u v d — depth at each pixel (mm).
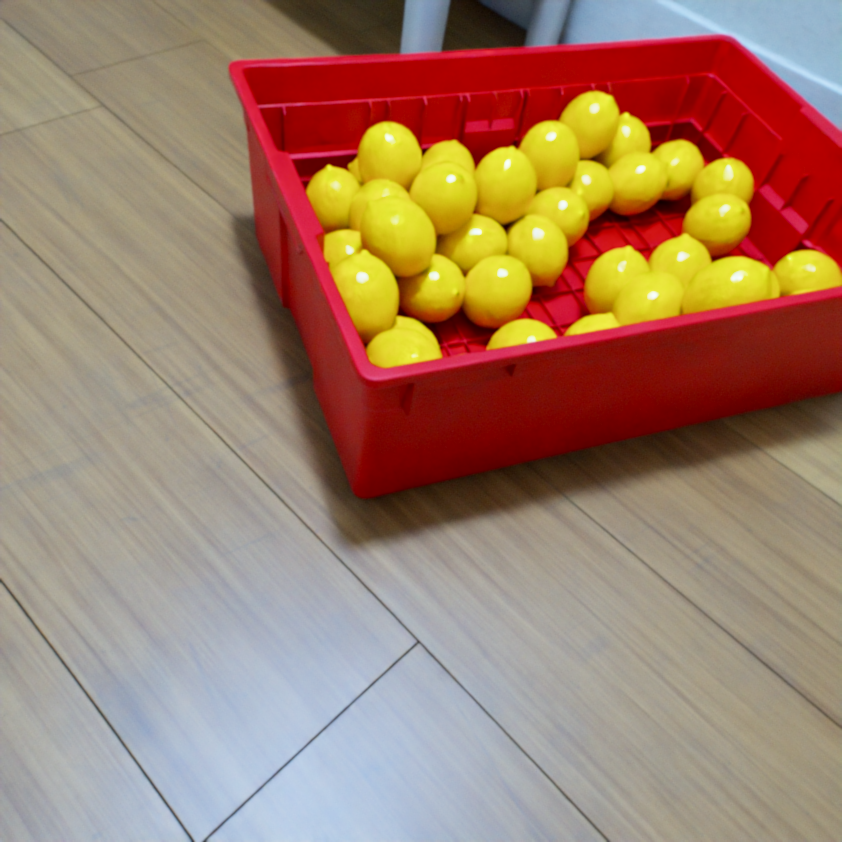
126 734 537
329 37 1156
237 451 688
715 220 827
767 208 878
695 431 778
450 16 1249
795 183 852
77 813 506
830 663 643
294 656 583
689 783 568
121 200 872
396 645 599
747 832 555
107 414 694
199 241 849
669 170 889
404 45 994
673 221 920
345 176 765
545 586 648
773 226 874
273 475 678
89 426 684
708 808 560
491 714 577
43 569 600
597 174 839
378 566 638
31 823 500
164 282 804
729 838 550
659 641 632
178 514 642
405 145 742
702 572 678
